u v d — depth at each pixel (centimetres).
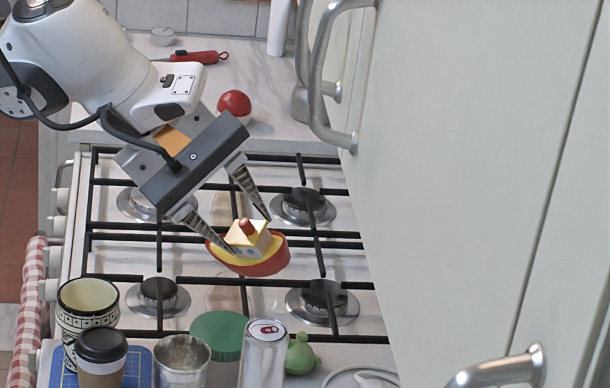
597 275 46.0
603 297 45.7
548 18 52.7
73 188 203.6
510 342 56.2
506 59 58.2
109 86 122.7
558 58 51.2
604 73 46.2
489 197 59.9
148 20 252.3
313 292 182.3
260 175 216.3
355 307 184.1
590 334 46.7
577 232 48.2
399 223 78.7
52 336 293.8
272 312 180.9
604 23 46.5
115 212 199.8
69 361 154.5
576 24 49.4
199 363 152.4
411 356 74.0
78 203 200.8
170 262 189.1
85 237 185.9
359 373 160.8
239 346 153.8
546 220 51.8
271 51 249.7
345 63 100.6
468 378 51.4
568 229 49.2
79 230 193.8
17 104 125.4
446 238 67.3
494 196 59.1
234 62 245.2
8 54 122.7
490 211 59.6
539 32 53.7
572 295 48.4
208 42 252.2
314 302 180.4
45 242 213.4
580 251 47.8
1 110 127.5
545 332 51.3
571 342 48.3
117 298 151.6
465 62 65.2
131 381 155.5
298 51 99.6
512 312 55.6
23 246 334.1
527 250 54.0
